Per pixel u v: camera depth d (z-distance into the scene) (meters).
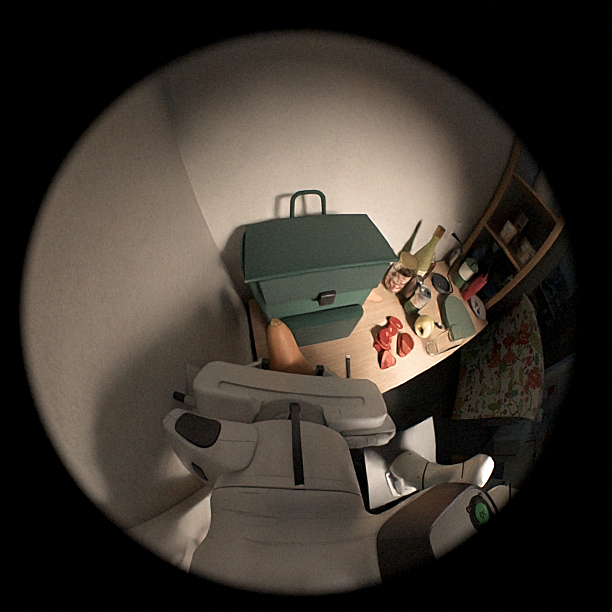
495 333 0.763
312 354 0.534
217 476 0.058
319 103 0.154
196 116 0.122
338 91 0.128
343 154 0.266
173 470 0.077
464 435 0.919
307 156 0.262
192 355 0.195
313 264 0.256
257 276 0.247
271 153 0.242
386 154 0.263
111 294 0.077
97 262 0.060
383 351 0.517
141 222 0.113
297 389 0.163
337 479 0.055
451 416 0.941
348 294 0.353
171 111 0.087
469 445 0.838
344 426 0.126
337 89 0.123
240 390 0.149
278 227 0.301
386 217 0.451
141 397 0.086
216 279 0.365
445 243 0.623
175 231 0.192
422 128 0.176
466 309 0.555
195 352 0.205
